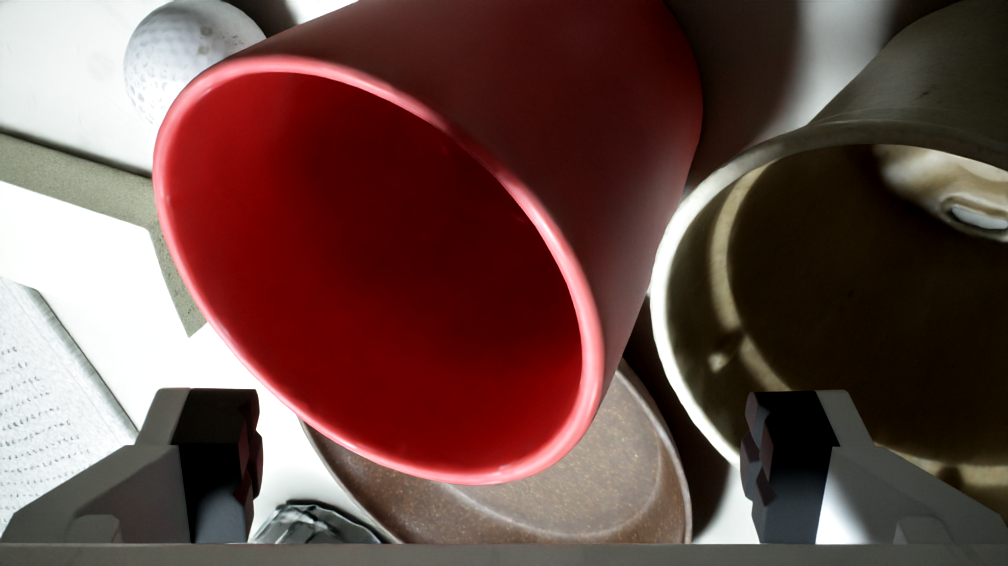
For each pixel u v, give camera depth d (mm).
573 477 406
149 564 137
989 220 283
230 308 290
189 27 336
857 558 140
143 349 505
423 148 331
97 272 442
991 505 234
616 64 258
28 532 153
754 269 251
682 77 283
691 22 291
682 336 238
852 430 178
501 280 320
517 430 272
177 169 267
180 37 335
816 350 259
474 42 236
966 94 207
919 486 165
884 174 285
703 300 242
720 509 386
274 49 230
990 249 282
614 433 383
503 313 311
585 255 223
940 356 263
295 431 483
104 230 423
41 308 520
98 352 525
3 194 442
